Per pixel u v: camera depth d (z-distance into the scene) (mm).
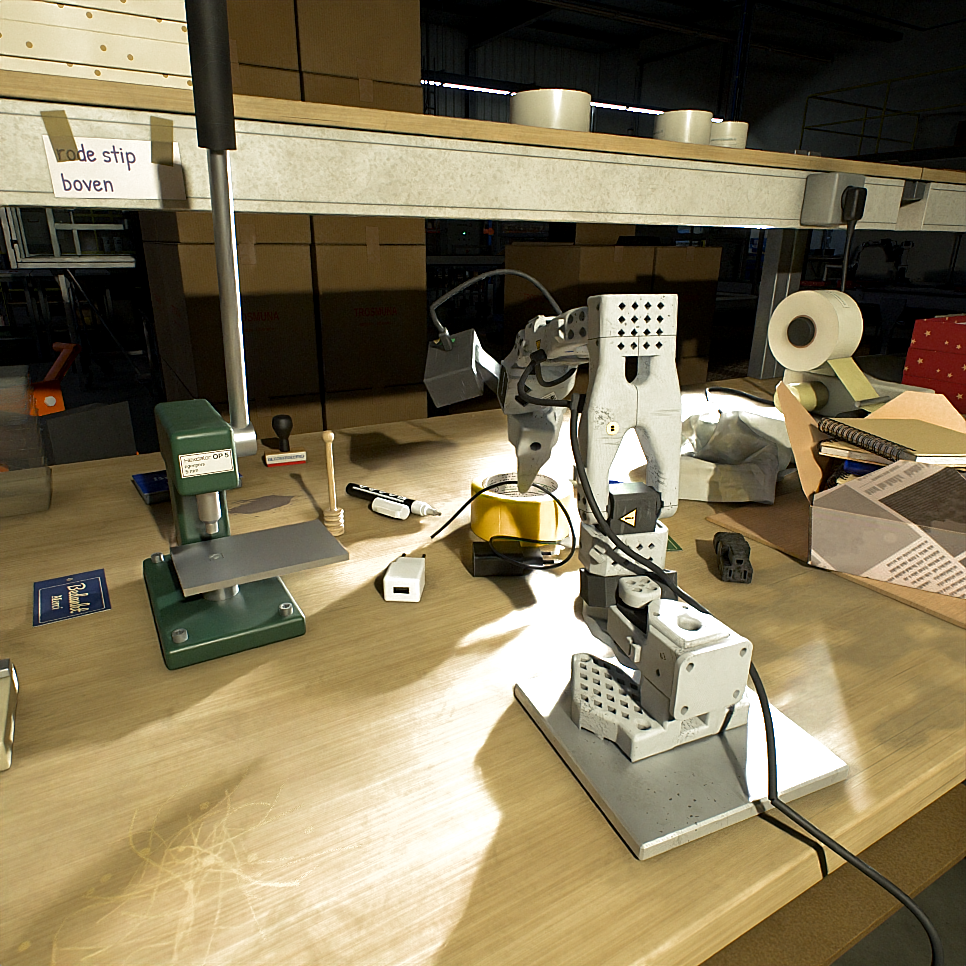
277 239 2258
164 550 667
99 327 9480
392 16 2230
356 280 2428
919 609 571
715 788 368
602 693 416
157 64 645
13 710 429
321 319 2408
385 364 2580
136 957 290
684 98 18581
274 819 359
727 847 345
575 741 401
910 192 1231
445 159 777
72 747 408
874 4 14065
